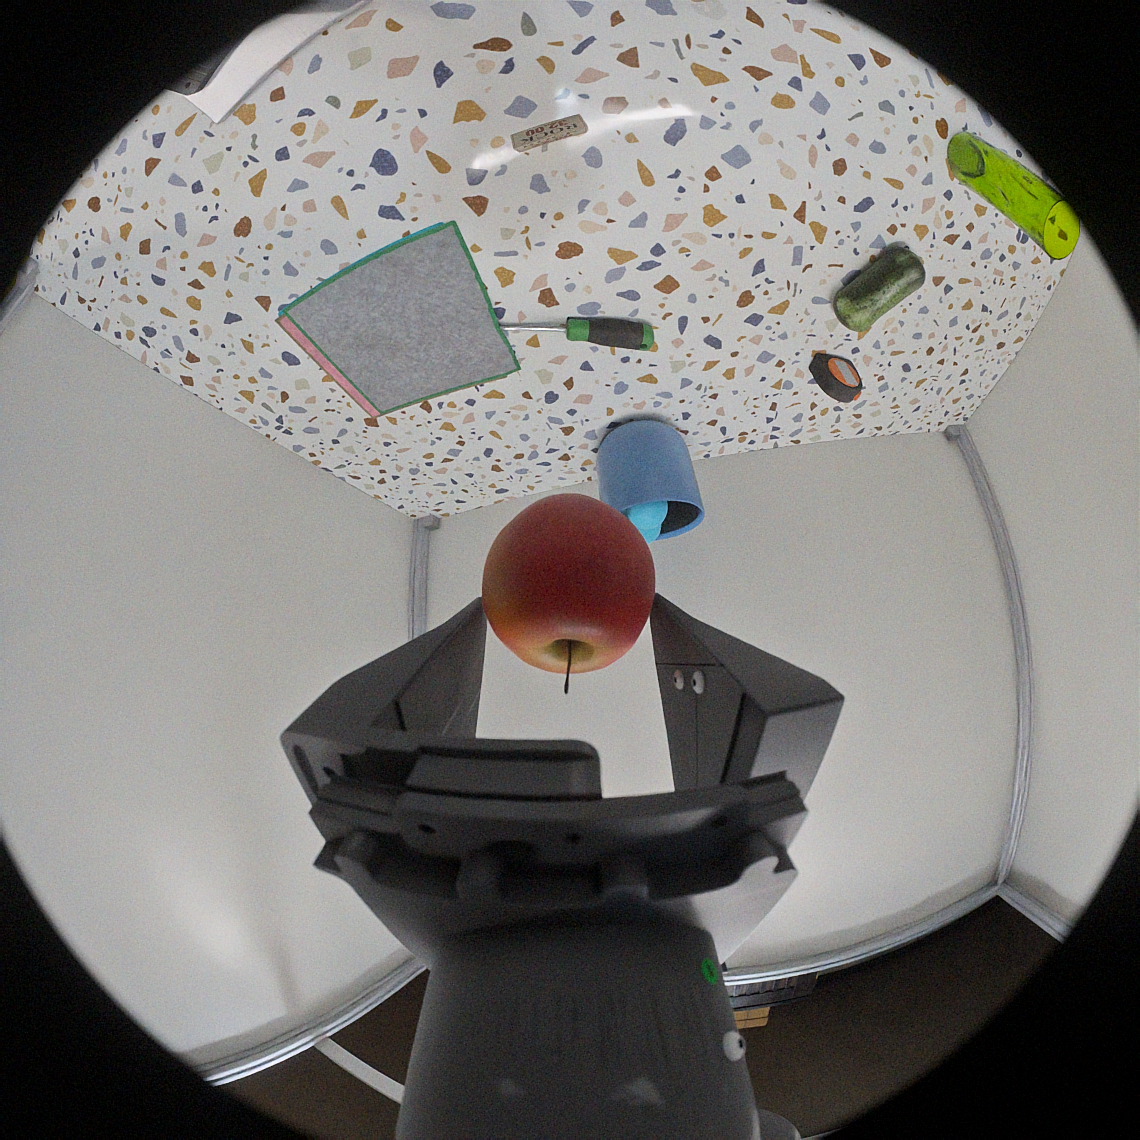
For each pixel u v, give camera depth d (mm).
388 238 221
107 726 156
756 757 58
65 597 131
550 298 322
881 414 468
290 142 87
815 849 404
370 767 53
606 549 103
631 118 128
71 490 137
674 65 71
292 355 322
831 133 88
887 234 166
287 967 211
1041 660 250
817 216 183
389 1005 681
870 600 485
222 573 369
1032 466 252
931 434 482
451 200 198
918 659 424
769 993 367
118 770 150
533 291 312
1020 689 290
